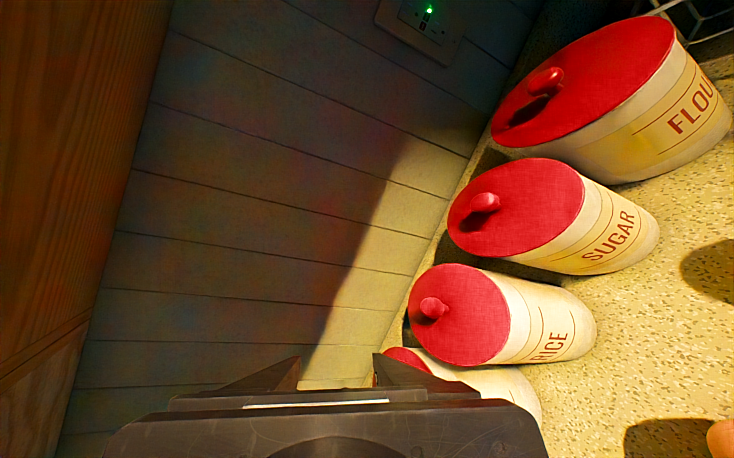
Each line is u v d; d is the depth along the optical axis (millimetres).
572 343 227
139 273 260
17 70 115
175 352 296
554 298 239
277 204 286
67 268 194
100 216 212
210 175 256
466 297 228
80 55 143
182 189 251
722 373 179
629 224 203
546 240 184
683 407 189
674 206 226
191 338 298
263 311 319
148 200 244
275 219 291
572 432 239
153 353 288
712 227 204
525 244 197
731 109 214
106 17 150
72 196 173
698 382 187
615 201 198
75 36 136
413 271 383
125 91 188
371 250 347
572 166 247
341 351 381
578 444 232
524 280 258
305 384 376
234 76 239
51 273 179
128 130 208
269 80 249
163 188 246
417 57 291
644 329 219
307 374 372
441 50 292
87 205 191
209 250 276
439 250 361
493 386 255
